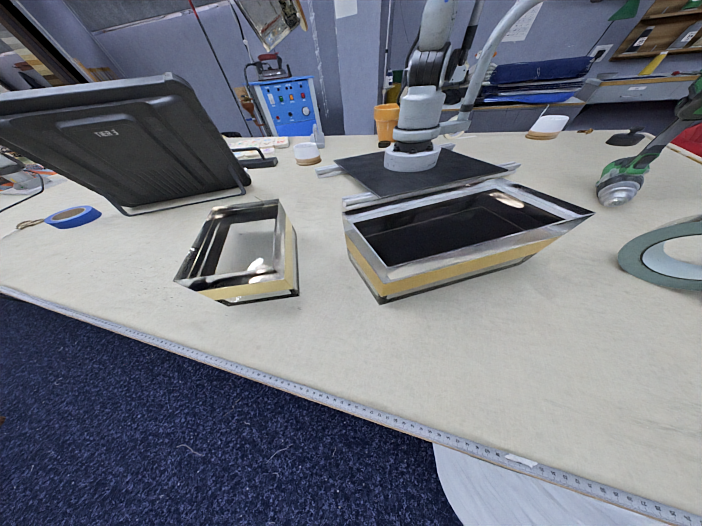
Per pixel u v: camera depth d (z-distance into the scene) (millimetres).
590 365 208
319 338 253
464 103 464
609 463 160
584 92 1365
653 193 412
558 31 1227
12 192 724
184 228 468
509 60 1377
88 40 1879
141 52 1899
